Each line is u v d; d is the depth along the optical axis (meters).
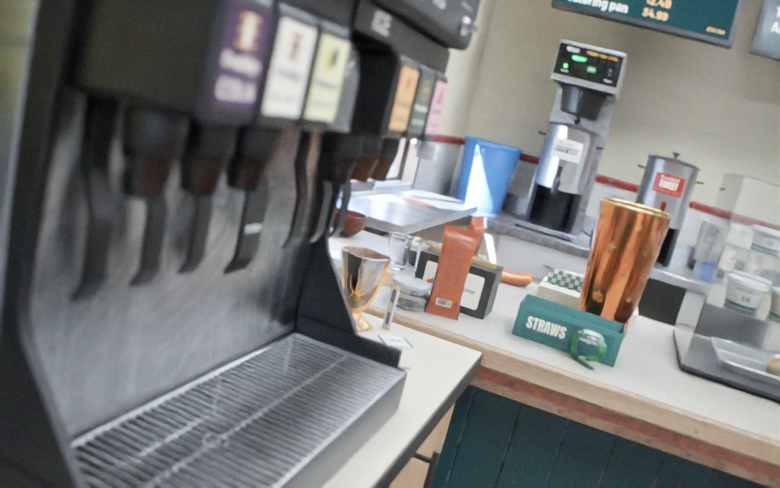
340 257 1.623
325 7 0.568
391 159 0.936
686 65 3.506
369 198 2.731
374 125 0.767
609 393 1.355
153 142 0.474
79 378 0.626
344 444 0.807
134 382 0.712
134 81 0.455
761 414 1.407
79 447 0.645
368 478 0.824
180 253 0.724
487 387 1.503
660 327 1.988
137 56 0.452
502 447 1.524
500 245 3.376
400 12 0.684
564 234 3.316
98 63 0.463
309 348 1.015
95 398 0.657
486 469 1.544
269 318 0.977
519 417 1.500
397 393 0.983
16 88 0.476
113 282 0.634
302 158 0.836
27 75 0.471
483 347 1.431
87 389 0.641
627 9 3.083
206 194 0.559
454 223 3.458
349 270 1.314
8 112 0.482
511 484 1.529
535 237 3.300
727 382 1.542
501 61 3.836
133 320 0.680
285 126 0.552
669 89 3.555
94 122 0.496
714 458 1.357
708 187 3.562
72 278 0.580
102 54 0.461
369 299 1.337
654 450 1.410
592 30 3.642
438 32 0.794
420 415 1.032
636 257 1.606
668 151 3.605
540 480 1.505
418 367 1.223
